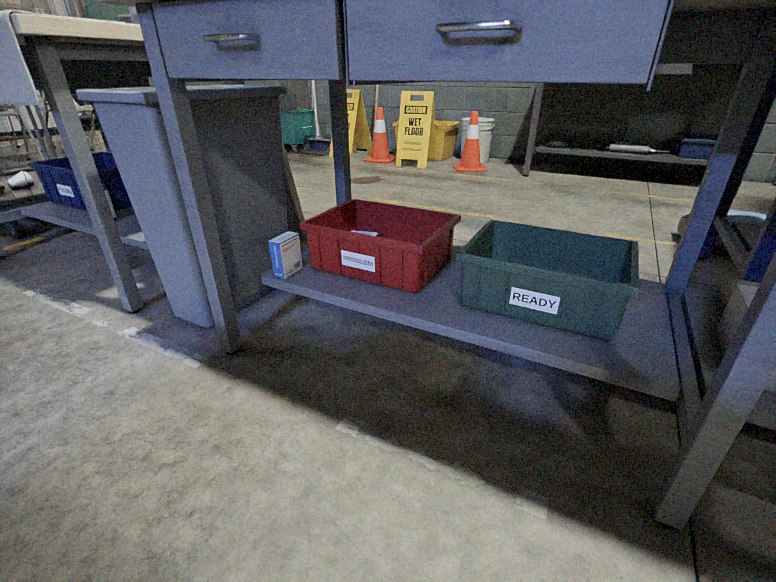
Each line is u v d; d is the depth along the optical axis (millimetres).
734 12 873
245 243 1364
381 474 849
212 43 742
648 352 891
